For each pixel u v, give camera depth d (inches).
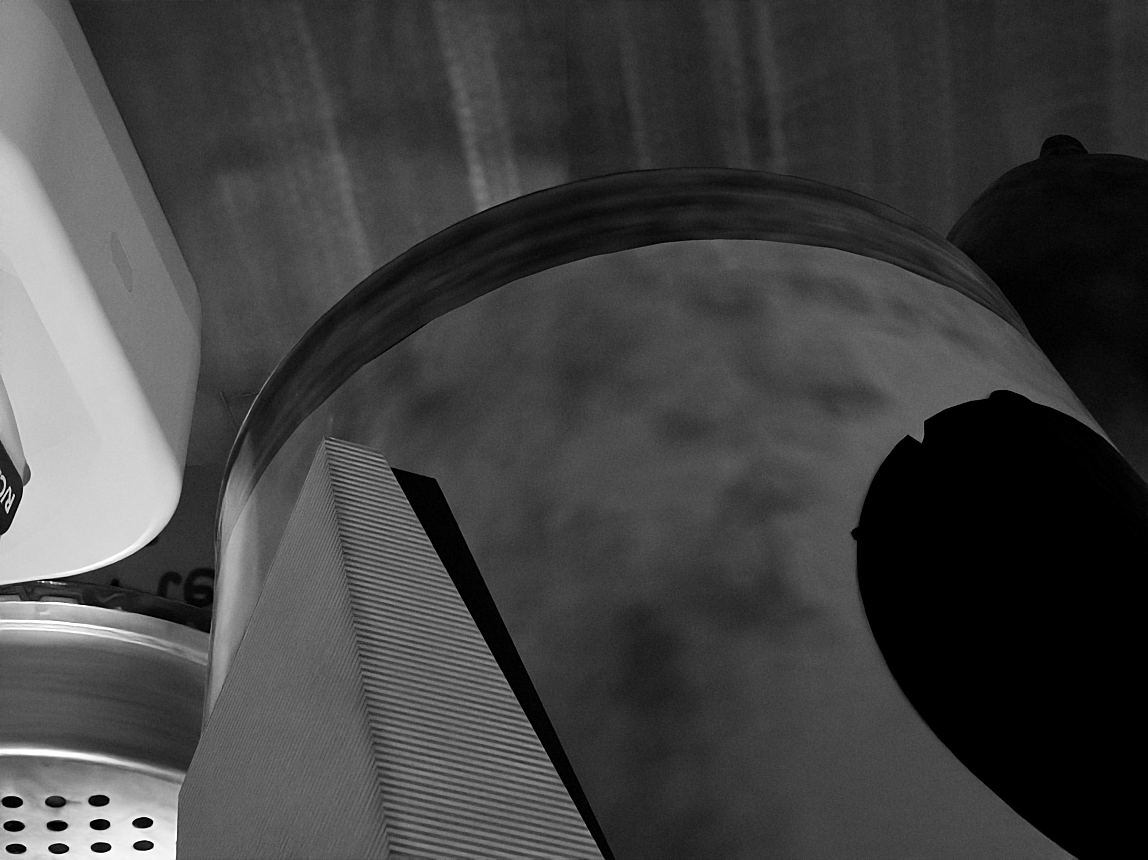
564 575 3.98
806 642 3.78
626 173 4.74
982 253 14.91
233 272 74.92
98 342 15.25
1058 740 3.64
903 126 71.68
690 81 70.24
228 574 4.70
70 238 14.79
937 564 3.92
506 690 3.12
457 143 71.58
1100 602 3.95
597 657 3.84
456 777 2.89
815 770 3.58
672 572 3.93
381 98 70.31
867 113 71.29
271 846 3.17
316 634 3.29
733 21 68.78
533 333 4.45
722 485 4.06
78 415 15.73
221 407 79.40
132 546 16.60
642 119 71.17
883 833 3.49
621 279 4.51
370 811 2.81
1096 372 14.25
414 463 4.34
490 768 2.93
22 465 16.07
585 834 2.87
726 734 3.66
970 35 69.42
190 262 74.57
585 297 4.48
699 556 3.94
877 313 4.49
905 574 3.89
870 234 4.73
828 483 4.06
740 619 3.83
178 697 19.34
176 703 19.31
